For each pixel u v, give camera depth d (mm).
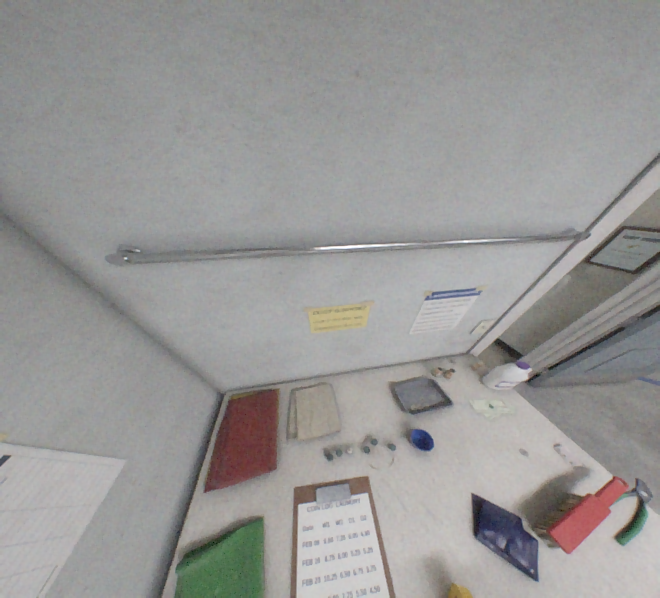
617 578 425
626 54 289
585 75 298
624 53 288
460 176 372
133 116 245
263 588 409
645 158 415
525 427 700
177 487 527
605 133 364
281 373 811
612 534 480
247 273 438
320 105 269
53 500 292
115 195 298
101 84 224
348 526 490
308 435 658
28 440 278
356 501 530
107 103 234
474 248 510
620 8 255
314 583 418
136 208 314
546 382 1590
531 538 465
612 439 1299
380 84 265
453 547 463
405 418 729
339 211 377
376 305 604
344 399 797
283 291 495
